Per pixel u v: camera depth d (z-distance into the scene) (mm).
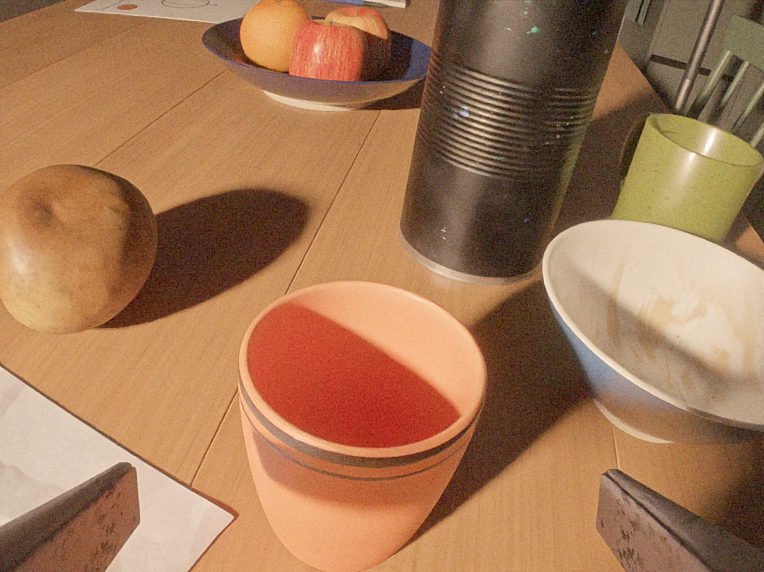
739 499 251
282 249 359
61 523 94
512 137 300
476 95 294
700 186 346
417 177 348
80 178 259
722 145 392
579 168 531
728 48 991
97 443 228
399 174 464
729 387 283
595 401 289
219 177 420
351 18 556
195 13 796
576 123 305
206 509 213
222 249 350
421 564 210
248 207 392
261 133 491
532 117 293
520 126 296
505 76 282
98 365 263
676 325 314
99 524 106
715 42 2335
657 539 99
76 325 249
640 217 381
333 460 144
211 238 357
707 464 266
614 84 807
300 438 145
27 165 398
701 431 213
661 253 317
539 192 323
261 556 203
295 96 508
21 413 232
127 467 124
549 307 350
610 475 126
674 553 93
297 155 466
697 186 347
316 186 429
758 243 469
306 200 410
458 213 334
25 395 240
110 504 111
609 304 314
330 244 370
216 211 383
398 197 433
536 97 286
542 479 248
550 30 266
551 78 280
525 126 296
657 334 316
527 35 268
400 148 505
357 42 510
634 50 2627
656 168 361
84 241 240
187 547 200
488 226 333
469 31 281
